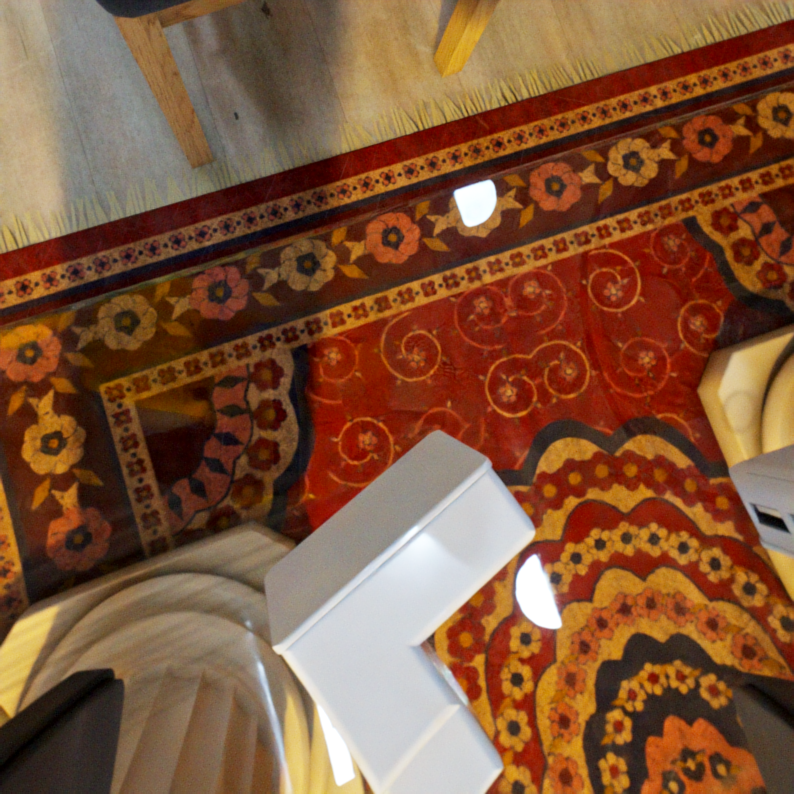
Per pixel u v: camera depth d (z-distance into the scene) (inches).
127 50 39.37
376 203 38.93
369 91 40.32
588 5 42.62
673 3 43.19
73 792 3.61
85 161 38.04
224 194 38.20
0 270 36.38
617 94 41.49
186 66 39.53
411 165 39.52
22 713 3.56
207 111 39.19
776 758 3.61
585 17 42.46
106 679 4.07
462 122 40.27
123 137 38.47
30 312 36.15
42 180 37.64
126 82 39.04
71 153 38.04
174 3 21.32
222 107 39.31
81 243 37.01
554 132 40.69
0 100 38.19
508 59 41.49
